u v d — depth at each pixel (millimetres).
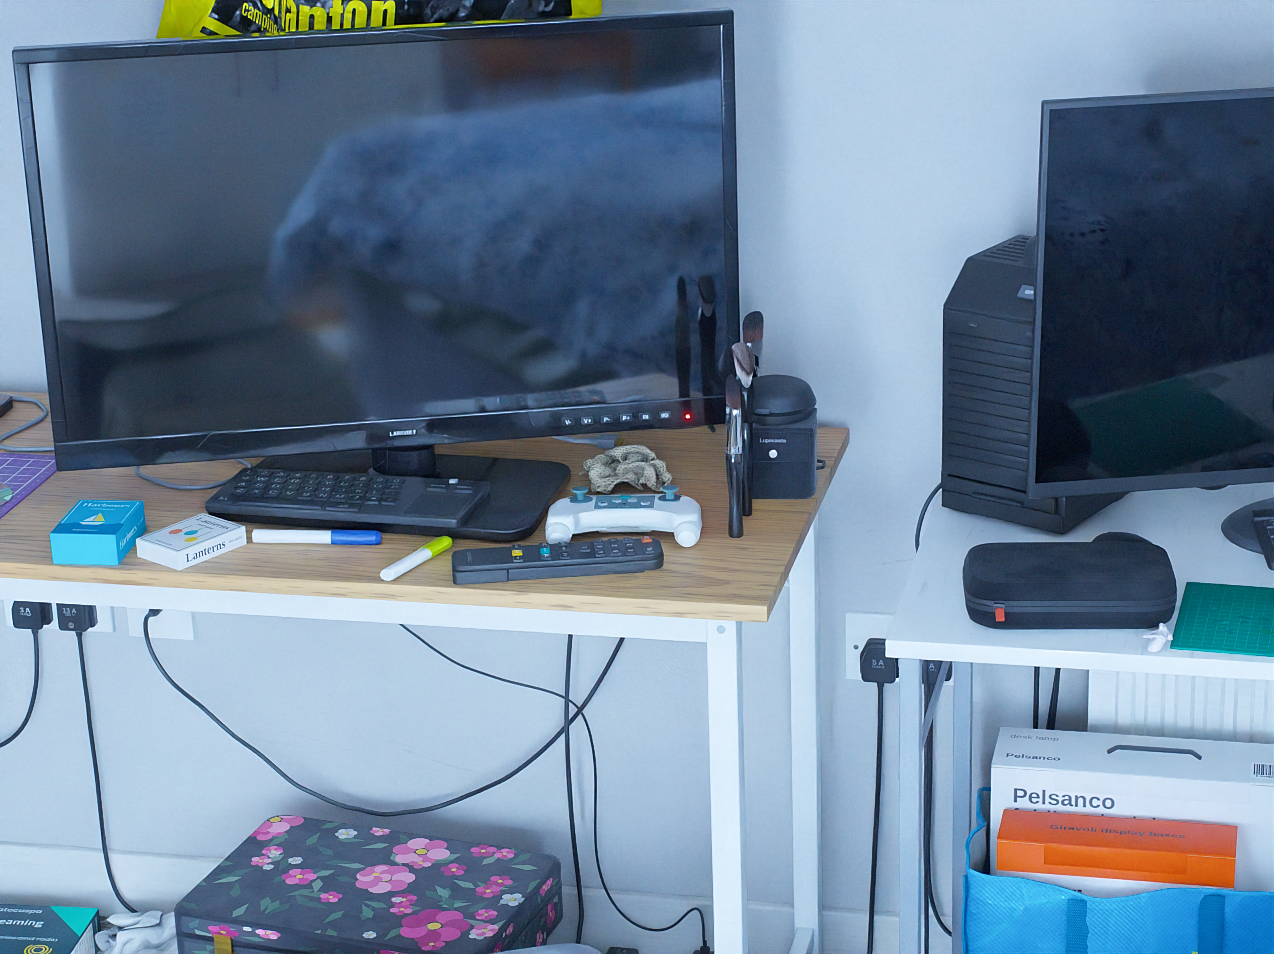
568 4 3089
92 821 3736
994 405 2956
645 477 3091
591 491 3095
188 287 2983
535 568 2857
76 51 2884
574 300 3042
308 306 3007
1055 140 2758
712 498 3063
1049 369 2858
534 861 3384
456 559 2866
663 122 2989
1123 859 3028
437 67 2939
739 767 2873
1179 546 2934
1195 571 2869
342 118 2944
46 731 3703
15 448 3273
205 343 3006
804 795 3391
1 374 3537
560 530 2925
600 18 2942
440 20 3077
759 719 3473
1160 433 2902
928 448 3305
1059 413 2880
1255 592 2807
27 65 2883
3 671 3686
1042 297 2825
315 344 3022
